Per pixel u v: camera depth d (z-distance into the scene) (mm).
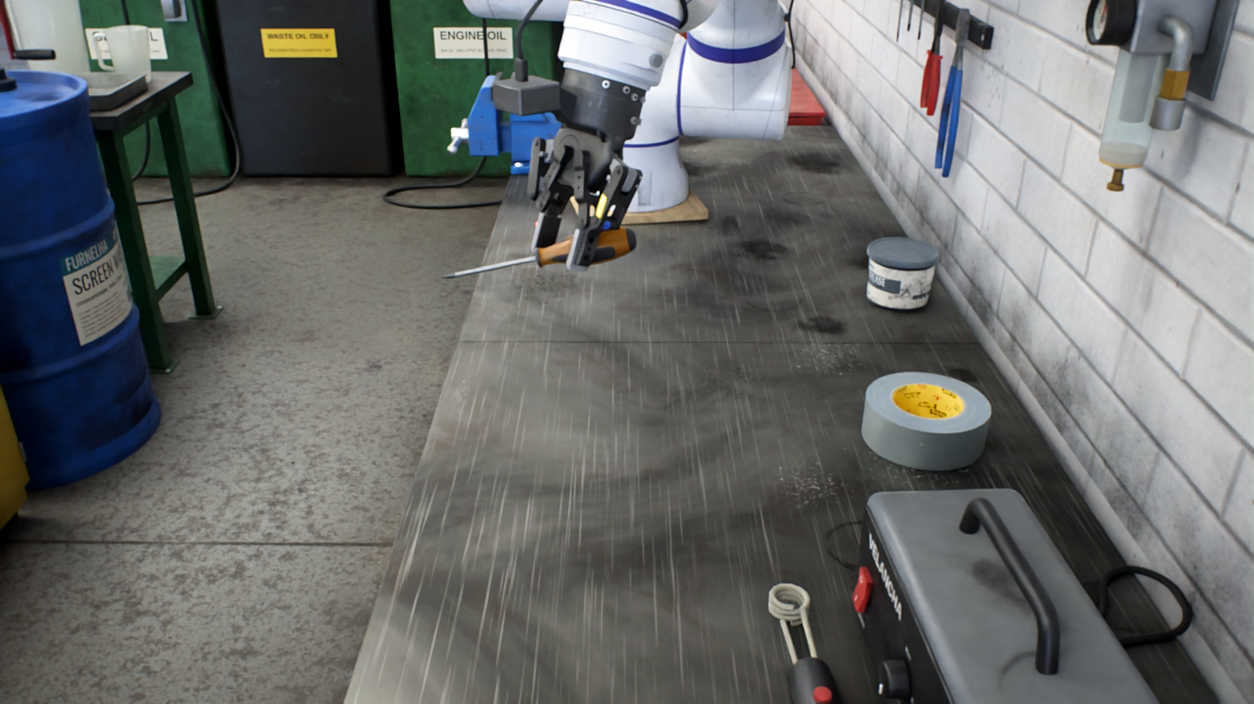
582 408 1232
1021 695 650
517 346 1376
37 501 2560
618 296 1519
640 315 1462
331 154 4794
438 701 824
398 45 4565
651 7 871
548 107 873
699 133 1753
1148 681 842
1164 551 967
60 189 2407
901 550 782
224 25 4527
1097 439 1107
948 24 1578
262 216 4391
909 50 1845
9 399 2486
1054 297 1220
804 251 1678
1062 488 1086
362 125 4730
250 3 4484
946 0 1628
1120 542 1054
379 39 4565
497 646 879
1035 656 680
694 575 962
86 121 2497
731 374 1308
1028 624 707
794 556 986
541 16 1037
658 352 1361
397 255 4001
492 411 1226
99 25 4529
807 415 1219
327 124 4729
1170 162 959
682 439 1172
